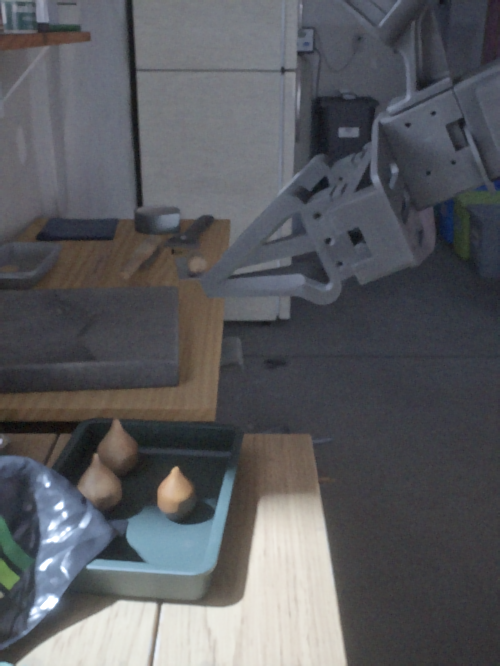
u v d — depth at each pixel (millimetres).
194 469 762
